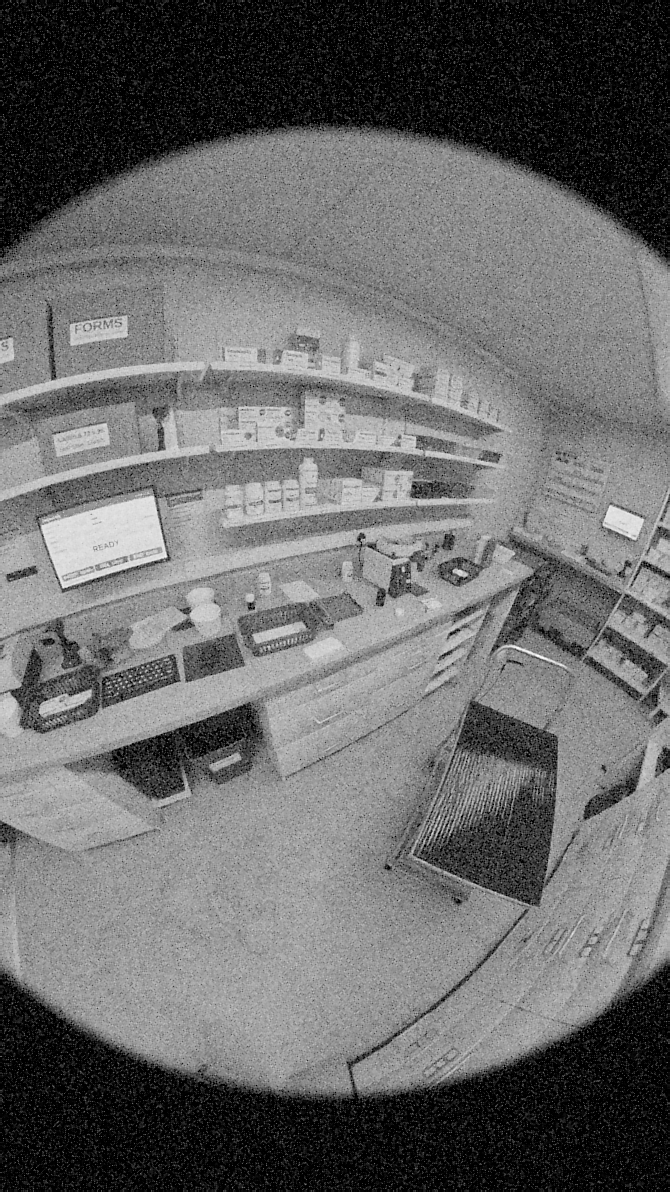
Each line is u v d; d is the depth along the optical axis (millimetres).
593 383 1027
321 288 696
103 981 355
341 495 1085
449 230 333
